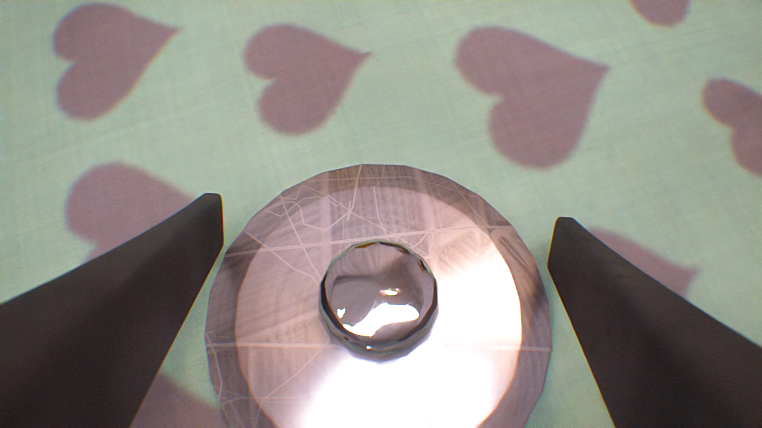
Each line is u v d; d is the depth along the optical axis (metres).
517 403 0.105
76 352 0.057
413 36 0.144
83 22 0.145
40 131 0.132
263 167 0.129
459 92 0.137
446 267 0.112
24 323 0.057
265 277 0.111
